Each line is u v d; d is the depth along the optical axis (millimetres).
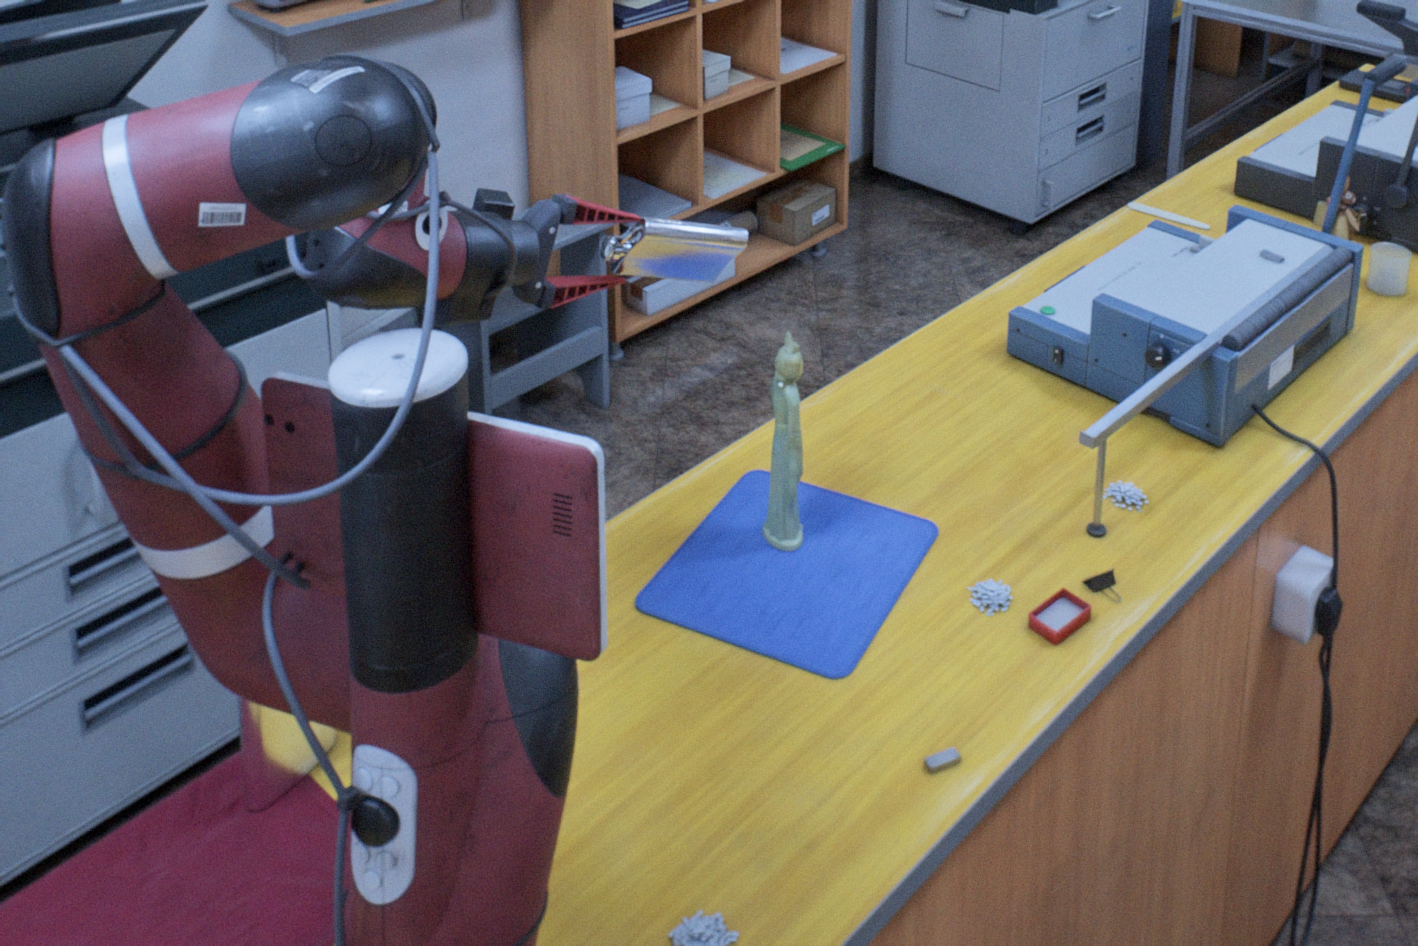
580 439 969
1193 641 1819
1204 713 1895
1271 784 2150
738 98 3916
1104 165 4767
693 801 1431
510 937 1067
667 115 3759
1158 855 1866
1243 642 1953
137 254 925
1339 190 2248
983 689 1568
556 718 1087
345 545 979
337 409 944
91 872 1368
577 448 963
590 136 3643
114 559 2349
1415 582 2524
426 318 941
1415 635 2587
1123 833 1767
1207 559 1772
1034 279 2406
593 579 989
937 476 1903
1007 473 1914
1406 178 2499
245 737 1398
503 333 3904
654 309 3869
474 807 1048
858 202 4776
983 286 4265
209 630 1110
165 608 2454
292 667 1102
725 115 4182
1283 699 2120
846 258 4407
